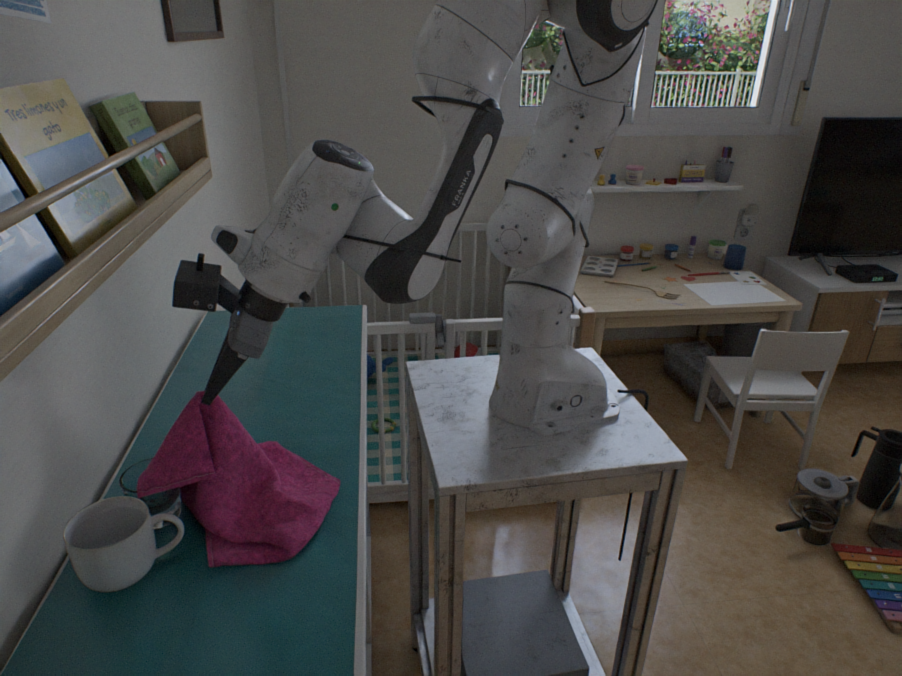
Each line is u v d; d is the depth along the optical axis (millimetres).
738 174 2717
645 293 2388
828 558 1869
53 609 731
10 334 537
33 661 671
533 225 859
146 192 998
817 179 2552
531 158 888
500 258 905
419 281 740
